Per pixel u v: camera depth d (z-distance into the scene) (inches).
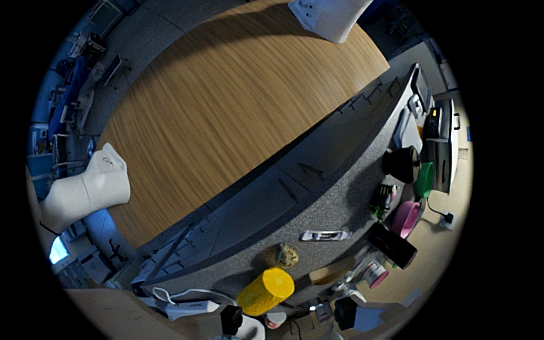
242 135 9.87
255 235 10.00
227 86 9.35
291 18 7.84
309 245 8.89
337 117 27.16
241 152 10.05
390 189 7.02
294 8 7.19
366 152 7.72
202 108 9.65
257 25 8.23
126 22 29.86
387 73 28.49
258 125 9.73
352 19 4.27
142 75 9.16
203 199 10.68
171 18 33.25
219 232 20.39
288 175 22.69
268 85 9.25
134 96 9.51
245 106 9.56
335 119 27.16
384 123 7.39
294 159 26.31
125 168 10.42
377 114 11.92
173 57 8.91
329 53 8.39
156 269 20.25
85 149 45.25
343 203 8.33
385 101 11.82
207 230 25.47
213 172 10.32
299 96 9.28
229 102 9.54
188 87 9.40
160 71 9.14
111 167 9.12
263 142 9.89
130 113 9.78
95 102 40.43
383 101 12.40
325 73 8.81
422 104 5.67
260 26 8.25
